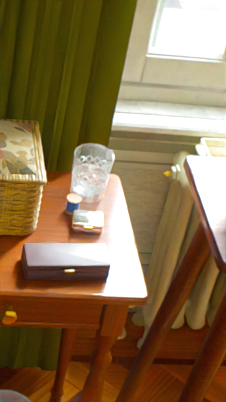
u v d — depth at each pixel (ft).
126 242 5.651
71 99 6.043
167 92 7.355
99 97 6.009
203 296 7.746
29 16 5.625
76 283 5.307
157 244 7.801
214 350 5.068
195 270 5.602
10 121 5.793
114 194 6.034
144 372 6.315
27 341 7.532
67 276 5.298
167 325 5.961
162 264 7.705
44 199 5.912
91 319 5.485
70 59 5.837
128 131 7.294
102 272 5.309
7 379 7.706
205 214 4.871
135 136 7.324
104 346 5.645
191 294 7.999
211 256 7.493
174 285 5.751
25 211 5.466
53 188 6.016
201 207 4.927
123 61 5.901
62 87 5.968
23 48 5.766
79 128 6.232
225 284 7.701
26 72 5.890
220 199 4.983
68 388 7.694
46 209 5.831
